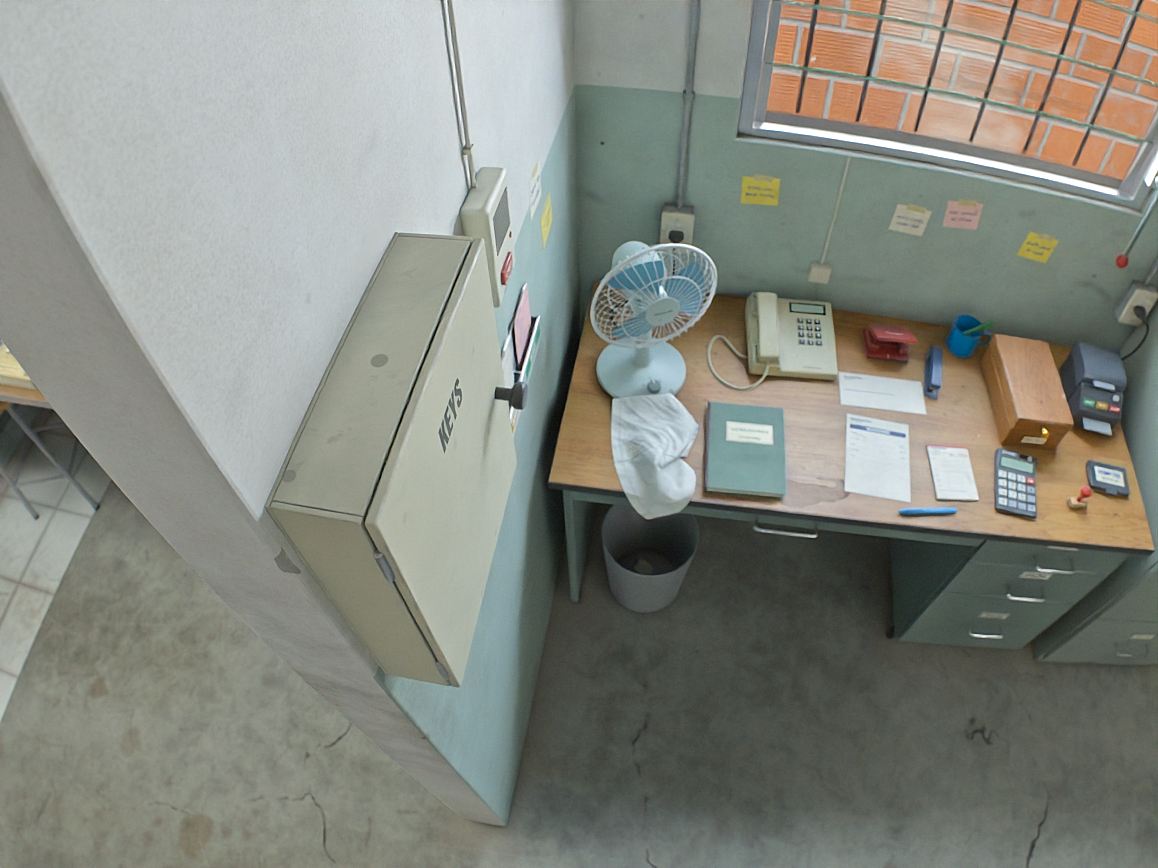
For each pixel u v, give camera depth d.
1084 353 1.594
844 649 2.074
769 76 1.431
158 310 0.355
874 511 1.493
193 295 0.385
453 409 0.635
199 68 0.347
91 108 0.276
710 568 2.245
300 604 0.602
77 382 0.379
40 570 2.220
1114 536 1.432
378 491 0.502
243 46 0.381
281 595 0.594
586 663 2.072
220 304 0.413
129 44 0.289
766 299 1.733
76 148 0.273
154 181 0.333
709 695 2.008
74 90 0.262
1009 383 1.564
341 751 1.910
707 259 1.433
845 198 1.595
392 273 0.635
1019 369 1.588
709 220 1.718
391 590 0.574
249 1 0.375
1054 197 1.458
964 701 1.954
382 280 0.630
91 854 1.671
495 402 0.790
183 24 0.324
